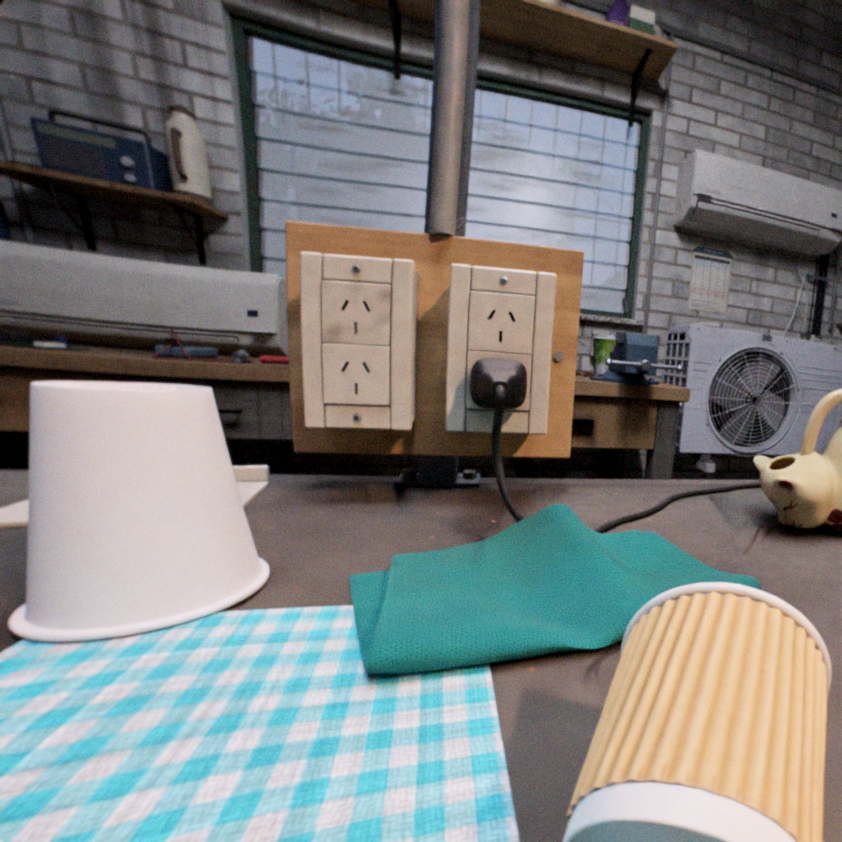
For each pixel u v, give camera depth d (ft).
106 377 3.330
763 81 6.473
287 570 0.703
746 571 0.898
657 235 6.602
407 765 0.383
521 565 0.796
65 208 4.517
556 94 5.846
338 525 0.909
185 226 4.660
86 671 0.436
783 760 0.262
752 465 8.021
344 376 0.936
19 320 3.957
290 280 0.975
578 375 5.533
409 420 1.005
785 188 6.299
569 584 0.721
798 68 6.578
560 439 1.266
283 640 0.524
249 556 0.627
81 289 3.996
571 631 0.619
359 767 0.372
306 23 4.742
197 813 0.316
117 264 4.057
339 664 0.500
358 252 1.006
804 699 0.324
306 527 0.877
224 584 0.573
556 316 1.185
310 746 0.385
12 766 0.339
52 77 4.283
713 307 7.121
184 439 0.531
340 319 0.908
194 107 4.628
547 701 0.502
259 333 4.584
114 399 0.477
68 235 4.166
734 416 6.257
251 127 4.924
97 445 0.472
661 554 0.924
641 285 6.714
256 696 0.432
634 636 0.403
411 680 0.495
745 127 6.573
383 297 0.924
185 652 0.477
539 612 0.670
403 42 5.053
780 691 0.311
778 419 6.519
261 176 5.120
